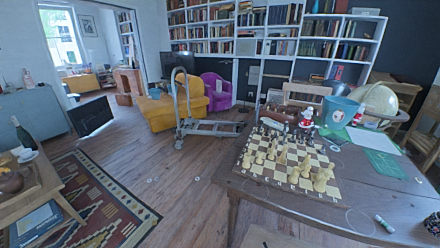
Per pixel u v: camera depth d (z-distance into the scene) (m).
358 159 0.504
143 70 3.171
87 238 0.735
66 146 1.585
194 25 2.877
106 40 4.230
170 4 2.809
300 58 2.328
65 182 1.098
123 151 1.580
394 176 0.406
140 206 0.987
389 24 1.594
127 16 3.491
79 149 1.546
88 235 0.753
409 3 1.373
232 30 2.470
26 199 0.510
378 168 0.449
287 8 1.967
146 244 0.766
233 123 1.765
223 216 0.958
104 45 4.310
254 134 0.652
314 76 2.176
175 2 2.730
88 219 0.847
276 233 0.506
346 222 0.294
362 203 0.335
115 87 4.698
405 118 0.731
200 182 1.232
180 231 0.854
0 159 0.665
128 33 3.723
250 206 1.030
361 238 0.267
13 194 0.505
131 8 2.488
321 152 0.520
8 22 1.134
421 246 0.202
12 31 1.191
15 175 0.520
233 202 0.519
